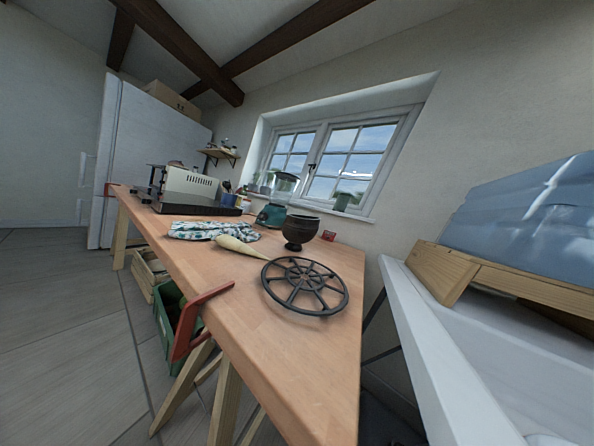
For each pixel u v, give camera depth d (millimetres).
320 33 678
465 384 122
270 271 263
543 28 413
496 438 92
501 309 298
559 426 172
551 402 183
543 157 402
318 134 977
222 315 150
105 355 519
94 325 605
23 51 940
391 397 549
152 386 471
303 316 174
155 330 640
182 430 401
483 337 219
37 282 737
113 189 741
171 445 375
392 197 594
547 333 242
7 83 940
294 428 91
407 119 707
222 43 830
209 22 738
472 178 474
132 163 1050
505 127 442
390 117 768
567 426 172
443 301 255
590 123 367
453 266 271
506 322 247
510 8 449
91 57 1127
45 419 371
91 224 1011
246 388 518
